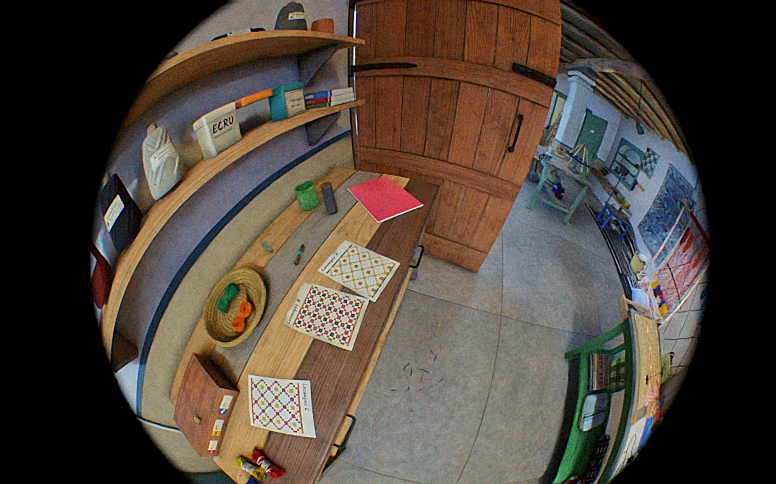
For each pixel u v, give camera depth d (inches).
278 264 22.42
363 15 15.52
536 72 15.72
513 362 41.56
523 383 37.35
